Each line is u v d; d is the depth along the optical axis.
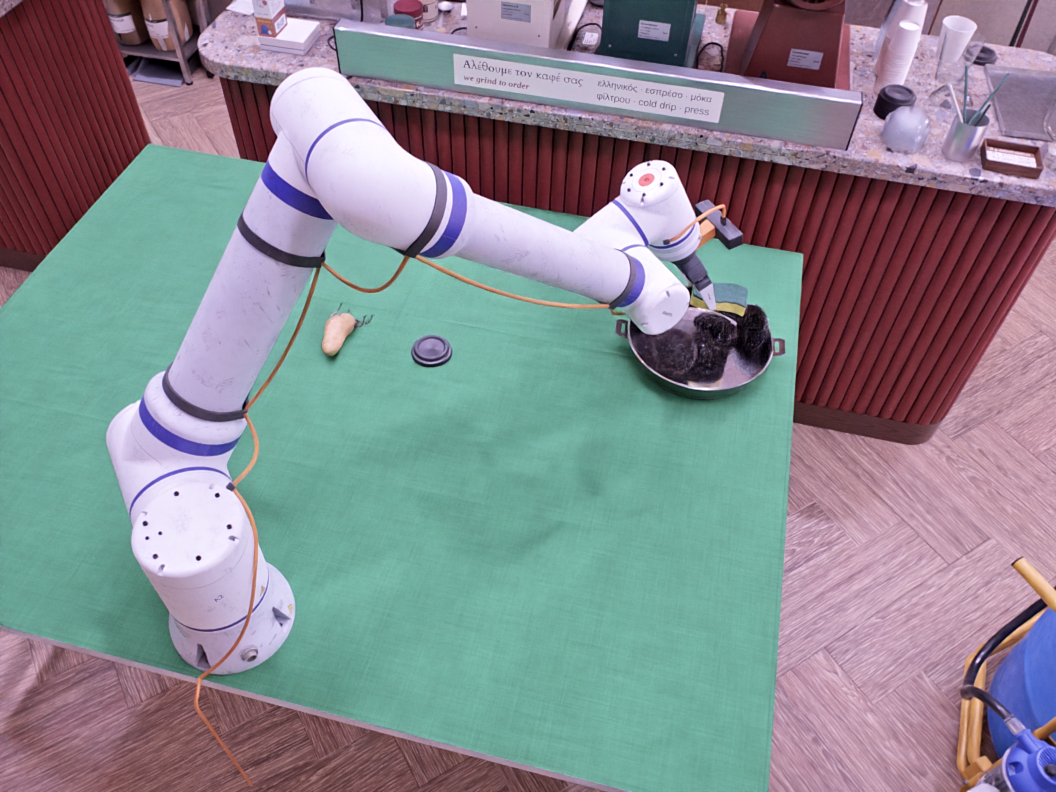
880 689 2.151
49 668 2.147
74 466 1.655
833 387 2.539
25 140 2.639
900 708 2.121
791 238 2.185
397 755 2.031
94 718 2.071
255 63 2.164
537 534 1.578
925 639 2.237
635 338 1.882
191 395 1.286
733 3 3.277
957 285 2.170
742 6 3.277
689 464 1.683
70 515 1.585
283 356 1.298
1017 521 2.470
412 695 1.385
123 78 2.990
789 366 1.851
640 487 1.647
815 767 2.029
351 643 1.439
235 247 1.190
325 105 1.088
